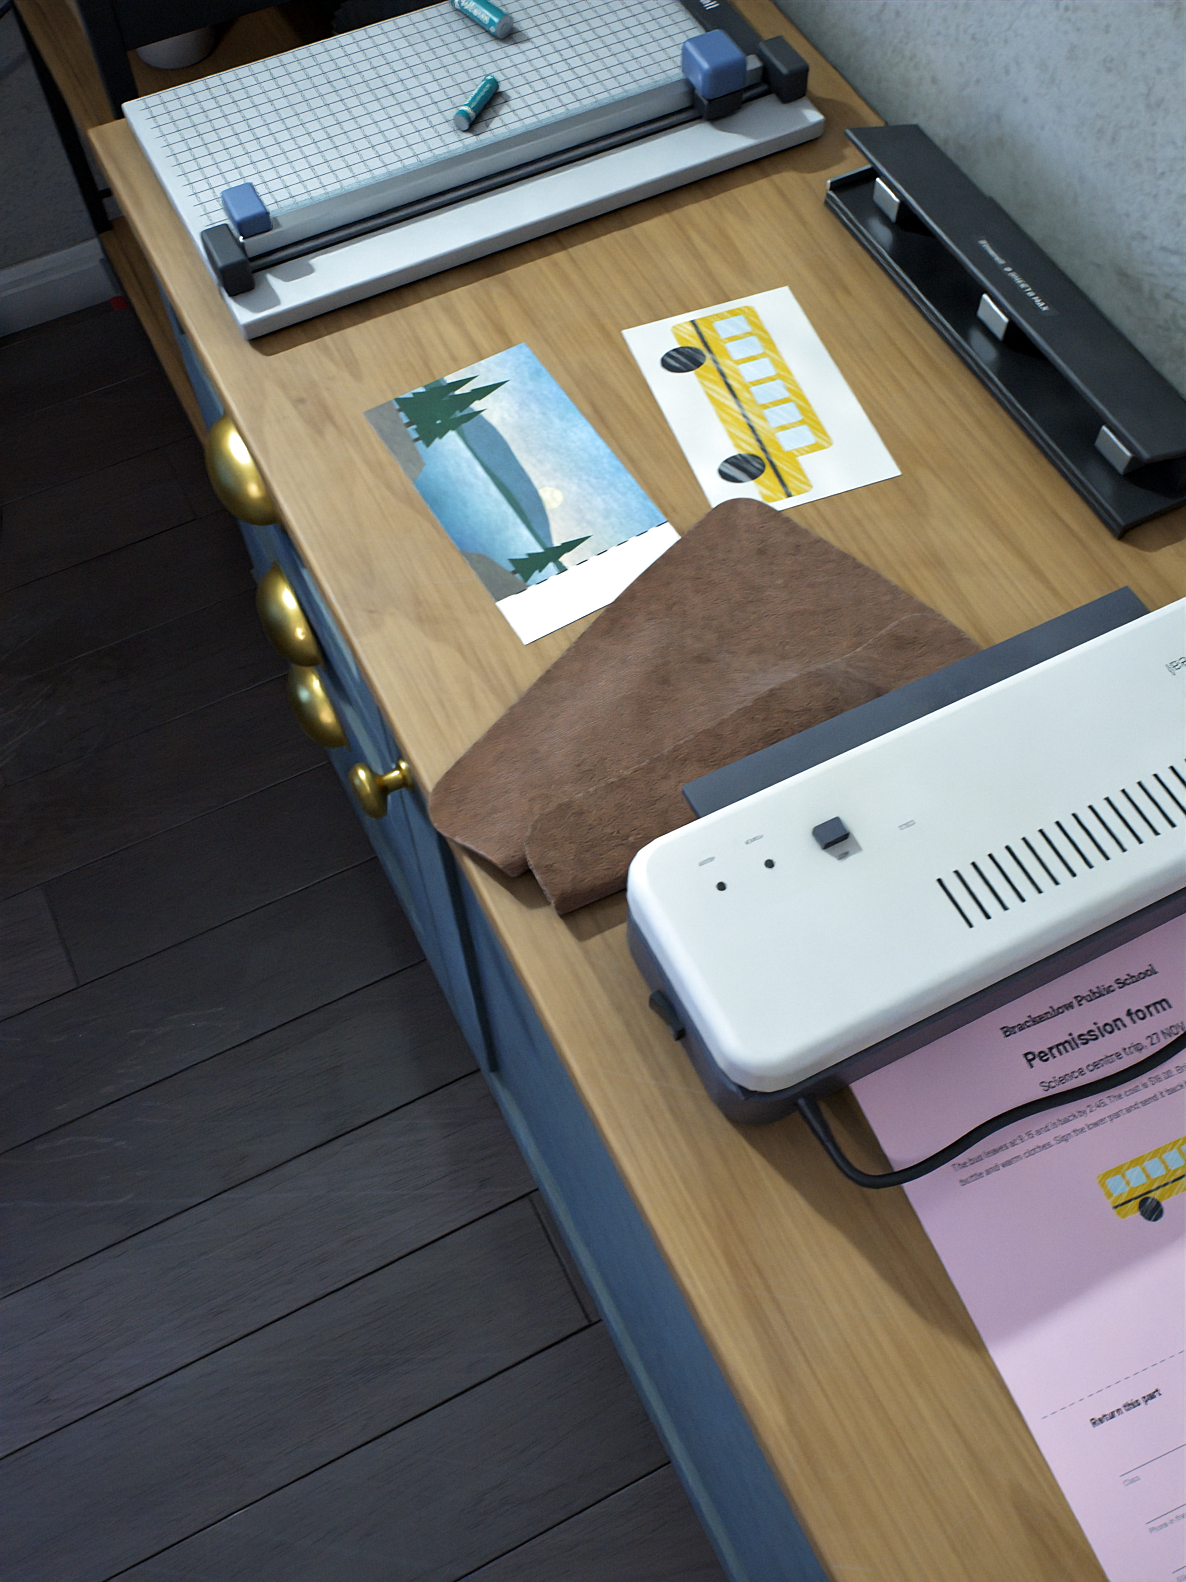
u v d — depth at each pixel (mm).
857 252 857
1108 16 731
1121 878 577
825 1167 596
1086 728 611
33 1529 1205
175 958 1451
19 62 1628
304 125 898
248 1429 1239
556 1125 956
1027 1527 531
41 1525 1206
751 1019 551
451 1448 1228
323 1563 1189
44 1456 1232
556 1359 1261
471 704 709
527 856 648
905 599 731
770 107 898
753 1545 902
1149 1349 559
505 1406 1244
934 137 901
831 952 564
